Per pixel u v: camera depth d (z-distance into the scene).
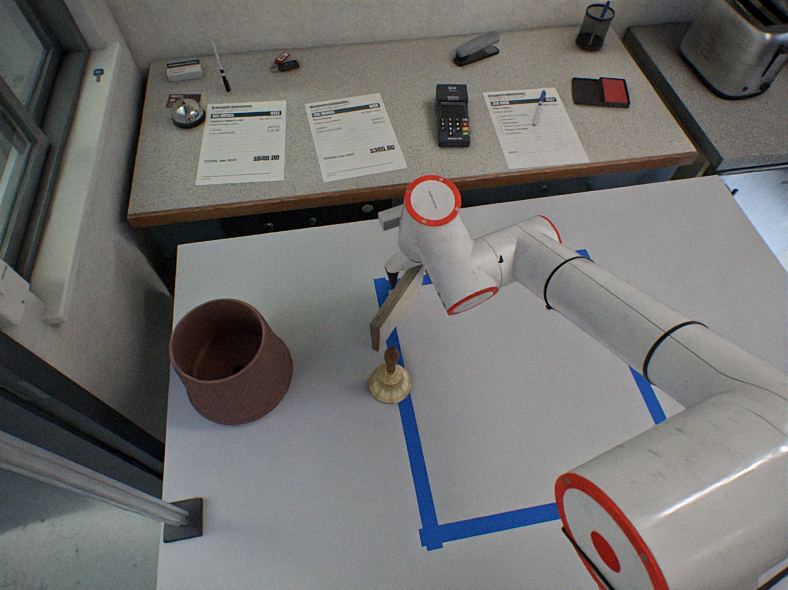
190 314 0.846
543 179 1.254
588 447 0.907
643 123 1.329
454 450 0.900
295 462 0.885
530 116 1.335
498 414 0.937
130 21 1.346
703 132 1.346
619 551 0.343
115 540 1.602
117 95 1.285
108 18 1.292
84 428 0.984
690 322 0.489
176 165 1.220
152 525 1.627
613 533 0.342
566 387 0.967
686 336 0.476
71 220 0.957
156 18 1.350
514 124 1.317
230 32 1.415
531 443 0.909
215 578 0.789
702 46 1.431
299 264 1.111
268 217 1.244
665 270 1.118
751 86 1.383
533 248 0.662
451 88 1.300
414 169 1.225
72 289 0.896
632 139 1.295
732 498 0.330
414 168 1.227
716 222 1.195
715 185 1.259
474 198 1.313
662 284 1.098
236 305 0.872
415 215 0.680
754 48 1.293
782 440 0.351
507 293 1.079
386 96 1.371
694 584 0.313
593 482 0.351
